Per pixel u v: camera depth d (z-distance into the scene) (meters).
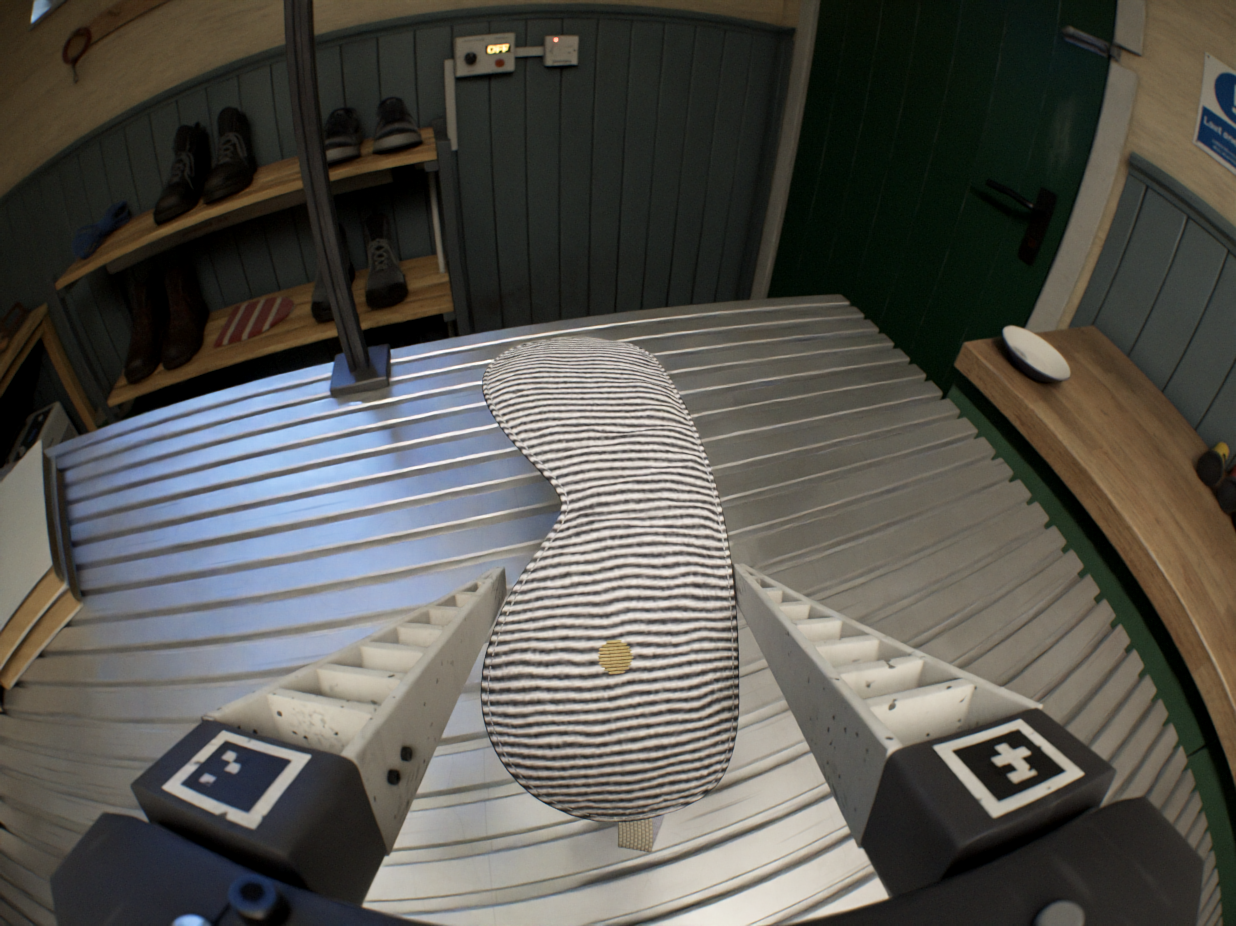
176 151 0.788
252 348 1.075
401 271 1.333
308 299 1.232
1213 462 0.398
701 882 0.217
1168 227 0.470
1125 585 0.385
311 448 0.416
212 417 0.436
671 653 0.150
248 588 0.316
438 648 0.104
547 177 1.394
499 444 0.432
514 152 1.306
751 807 0.248
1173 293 0.502
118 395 0.941
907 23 0.825
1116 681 0.279
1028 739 0.055
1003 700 0.069
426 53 1.014
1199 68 0.242
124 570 0.302
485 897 0.211
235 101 0.870
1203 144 0.323
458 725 0.274
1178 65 0.285
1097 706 0.268
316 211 0.355
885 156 1.081
